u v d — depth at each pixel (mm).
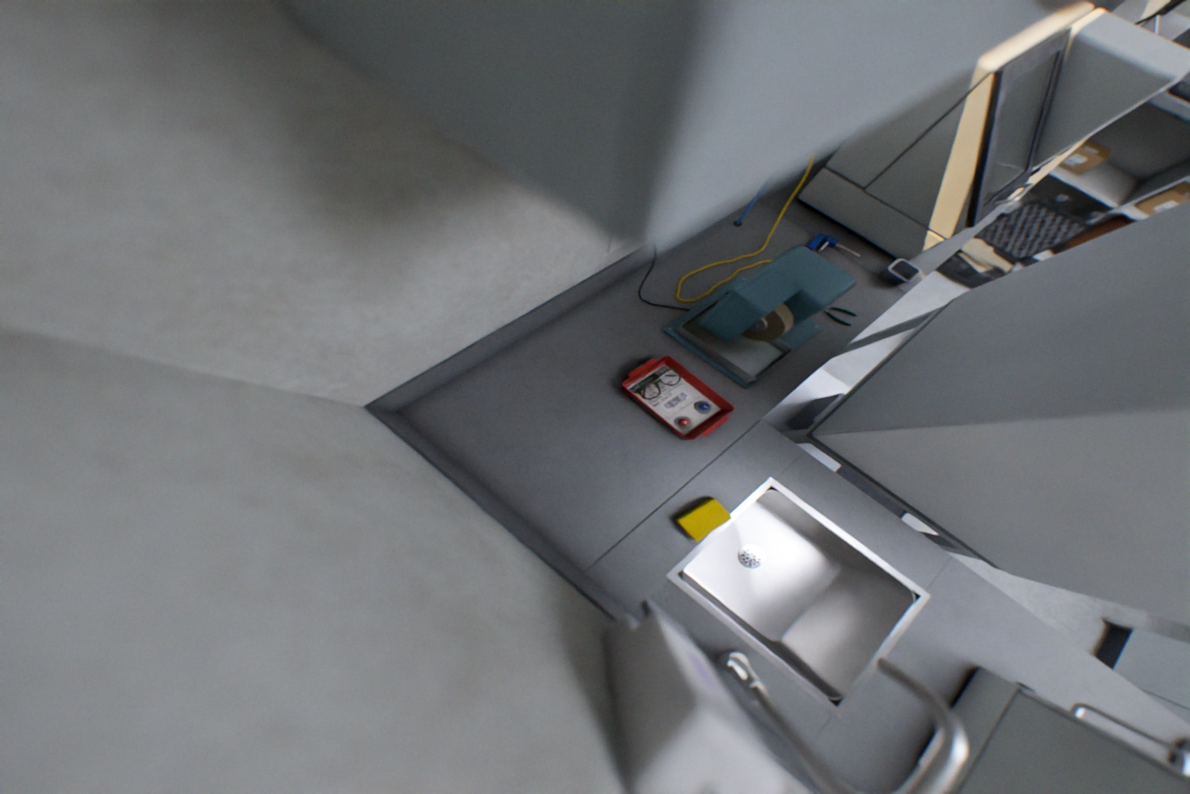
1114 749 492
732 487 746
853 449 732
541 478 715
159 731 126
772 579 874
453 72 145
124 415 239
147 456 224
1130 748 485
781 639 828
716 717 281
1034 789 506
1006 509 576
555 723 270
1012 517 582
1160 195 1760
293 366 438
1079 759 504
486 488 698
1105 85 728
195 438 268
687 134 103
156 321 292
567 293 762
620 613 599
